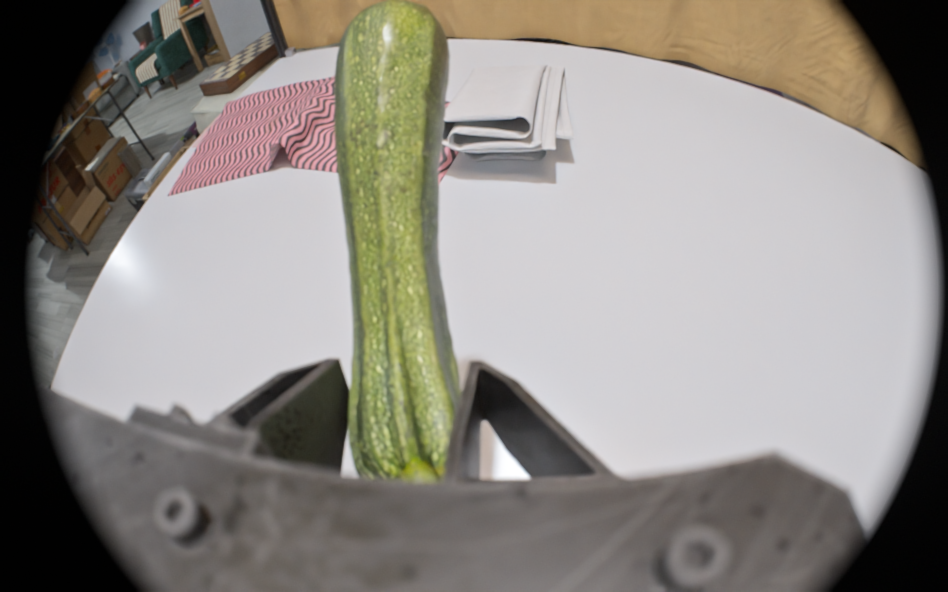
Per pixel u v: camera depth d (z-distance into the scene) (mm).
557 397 306
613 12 553
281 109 584
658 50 578
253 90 662
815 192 405
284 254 407
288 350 344
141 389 327
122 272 430
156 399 321
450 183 439
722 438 271
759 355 303
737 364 302
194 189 502
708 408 286
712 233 378
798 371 289
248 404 79
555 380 314
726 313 329
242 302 378
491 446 290
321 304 368
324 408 88
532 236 391
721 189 411
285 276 390
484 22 623
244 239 427
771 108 513
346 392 103
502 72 512
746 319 323
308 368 92
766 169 429
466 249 388
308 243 411
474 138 419
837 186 411
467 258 383
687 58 585
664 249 372
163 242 448
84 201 1597
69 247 1756
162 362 345
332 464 89
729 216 389
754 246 366
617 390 304
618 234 385
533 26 626
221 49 1770
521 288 361
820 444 248
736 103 515
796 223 379
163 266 422
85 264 1608
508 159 452
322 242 410
